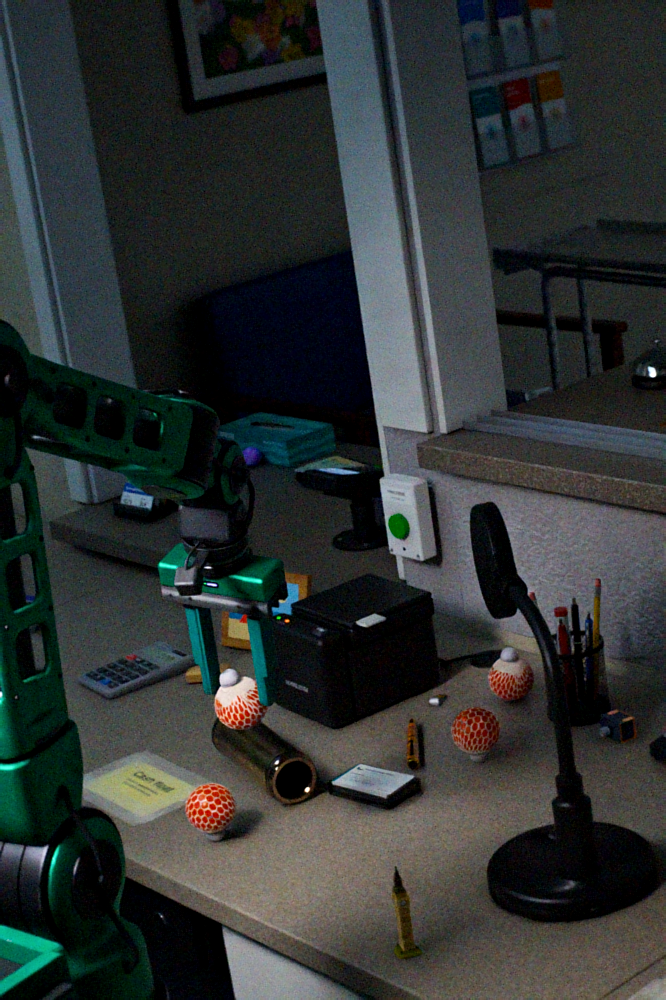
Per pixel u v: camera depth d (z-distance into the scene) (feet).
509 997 6.245
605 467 8.150
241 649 9.515
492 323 9.054
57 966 5.180
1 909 5.733
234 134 15.896
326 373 16.281
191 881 7.310
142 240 15.460
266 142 16.118
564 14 18.153
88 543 11.089
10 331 5.453
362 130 8.703
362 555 9.975
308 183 16.463
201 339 15.968
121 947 5.830
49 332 11.275
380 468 10.174
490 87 17.558
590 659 8.084
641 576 8.289
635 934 6.498
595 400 9.162
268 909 7.023
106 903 5.797
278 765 7.727
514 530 8.815
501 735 8.150
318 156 16.492
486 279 8.991
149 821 7.848
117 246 15.316
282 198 16.306
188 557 6.546
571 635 8.278
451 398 8.950
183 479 6.269
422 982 6.407
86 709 9.066
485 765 7.899
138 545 10.685
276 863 7.352
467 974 6.414
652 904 6.667
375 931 6.767
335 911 6.941
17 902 5.679
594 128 18.620
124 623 10.102
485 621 9.162
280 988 7.140
